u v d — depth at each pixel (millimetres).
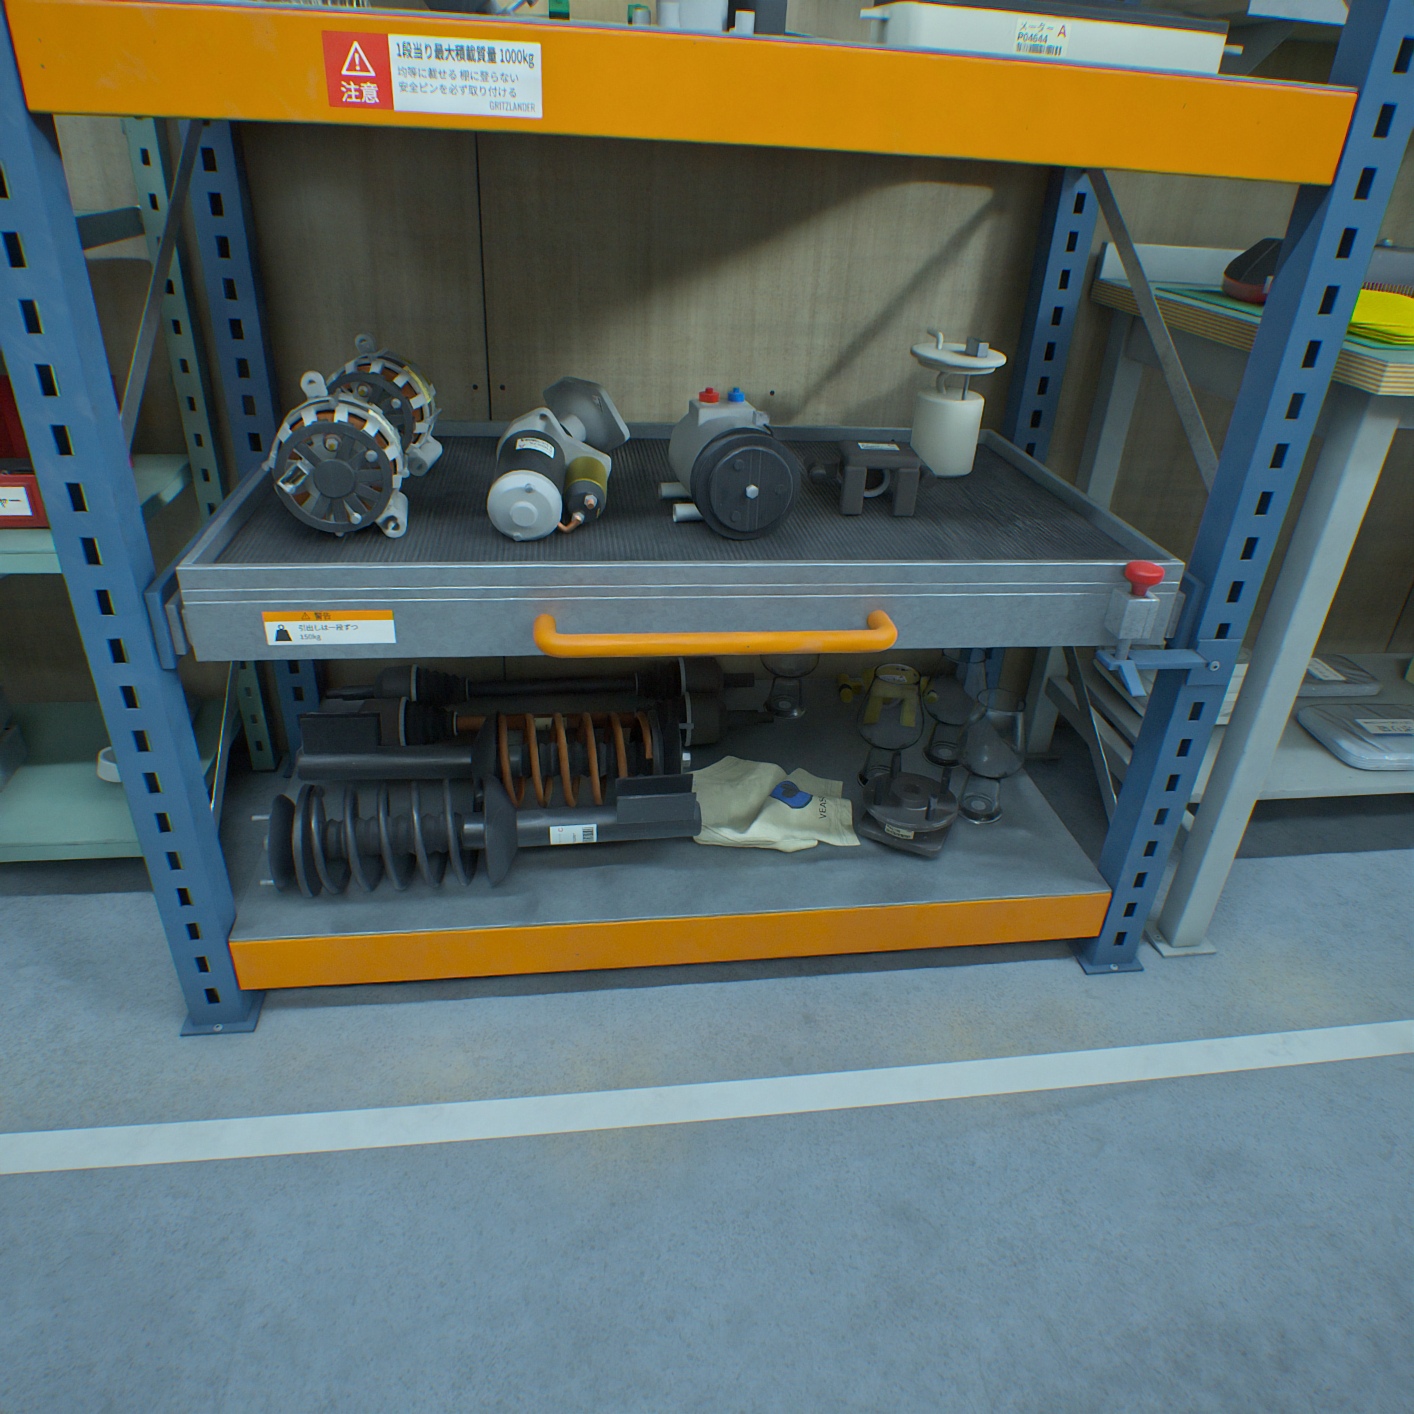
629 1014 1239
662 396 1493
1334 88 846
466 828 1195
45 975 1239
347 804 1150
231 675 1261
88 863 1428
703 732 1500
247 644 958
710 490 1056
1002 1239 1004
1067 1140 1110
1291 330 945
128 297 1326
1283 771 1475
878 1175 1061
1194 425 1143
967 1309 940
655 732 1328
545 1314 917
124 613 922
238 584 928
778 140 807
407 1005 1232
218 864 1111
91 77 721
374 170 1295
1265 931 1433
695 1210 1016
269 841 1127
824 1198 1035
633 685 1606
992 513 1233
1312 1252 1004
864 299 1465
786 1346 903
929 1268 974
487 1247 969
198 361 1335
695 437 1119
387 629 971
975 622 1061
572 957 1212
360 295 1367
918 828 1285
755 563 994
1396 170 884
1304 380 972
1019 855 1343
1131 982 1331
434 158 1298
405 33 736
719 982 1295
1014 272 1475
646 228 1376
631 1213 1009
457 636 985
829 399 1531
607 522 1131
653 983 1287
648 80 773
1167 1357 908
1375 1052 1241
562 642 942
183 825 1042
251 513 1108
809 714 1644
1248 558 1102
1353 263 921
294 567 928
